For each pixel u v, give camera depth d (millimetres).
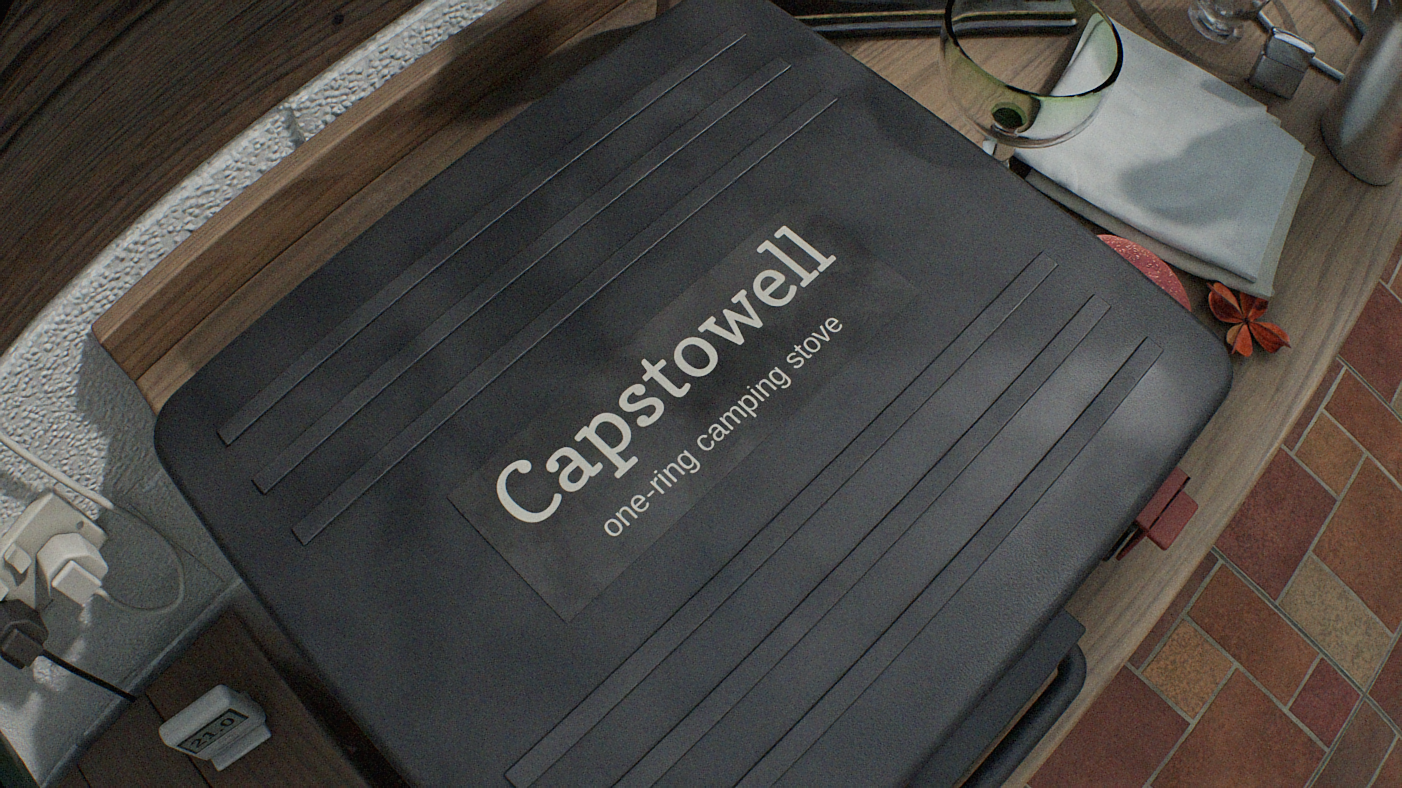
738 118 501
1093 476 426
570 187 482
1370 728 1342
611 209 477
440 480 421
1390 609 1423
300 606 397
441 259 464
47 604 623
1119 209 609
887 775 375
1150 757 1342
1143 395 442
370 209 621
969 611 402
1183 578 530
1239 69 688
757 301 457
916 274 465
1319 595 1438
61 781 730
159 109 483
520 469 423
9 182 418
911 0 674
